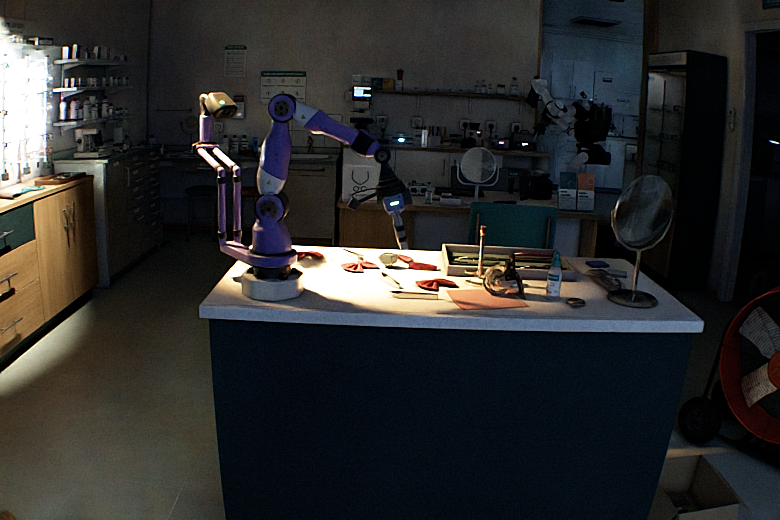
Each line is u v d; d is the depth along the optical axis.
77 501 1.910
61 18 3.817
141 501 1.977
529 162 5.896
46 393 2.643
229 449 1.522
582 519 1.579
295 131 5.833
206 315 1.424
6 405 2.470
